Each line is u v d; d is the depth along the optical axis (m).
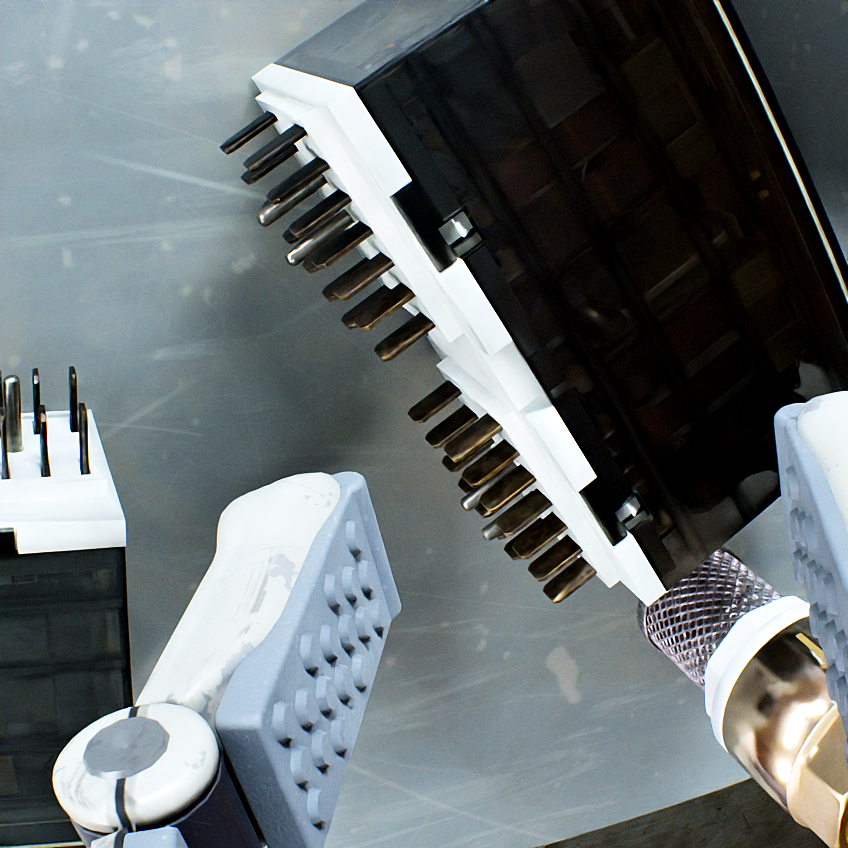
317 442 0.195
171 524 0.191
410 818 0.233
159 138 0.168
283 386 0.189
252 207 0.177
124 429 0.182
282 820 0.082
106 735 0.076
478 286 0.151
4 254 0.165
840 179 0.216
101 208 0.168
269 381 0.188
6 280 0.167
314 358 0.190
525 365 0.163
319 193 0.180
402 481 0.204
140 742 0.075
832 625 0.083
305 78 0.151
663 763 0.255
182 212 0.173
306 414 0.193
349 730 0.093
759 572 0.244
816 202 0.166
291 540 0.098
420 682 0.221
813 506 0.087
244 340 0.184
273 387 0.189
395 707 0.221
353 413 0.196
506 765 0.237
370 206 0.150
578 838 1.639
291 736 0.081
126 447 0.183
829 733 0.177
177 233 0.174
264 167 0.161
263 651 0.085
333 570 0.098
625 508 0.174
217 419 0.187
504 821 0.243
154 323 0.178
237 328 0.183
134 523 0.188
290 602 0.090
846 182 0.217
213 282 0.179
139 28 0.161
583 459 0.166
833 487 0.087
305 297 0.186
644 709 0.246
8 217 0.163
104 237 0.170
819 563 0.088
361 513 0.107
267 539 0.099
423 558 0.211
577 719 0.239
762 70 0.155
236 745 0.079
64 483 0.147
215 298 0.180
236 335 0.184
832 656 0.082
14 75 0.156
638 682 0.242
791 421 0.099
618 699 0.242
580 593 0.227
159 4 0.161
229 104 0.170
